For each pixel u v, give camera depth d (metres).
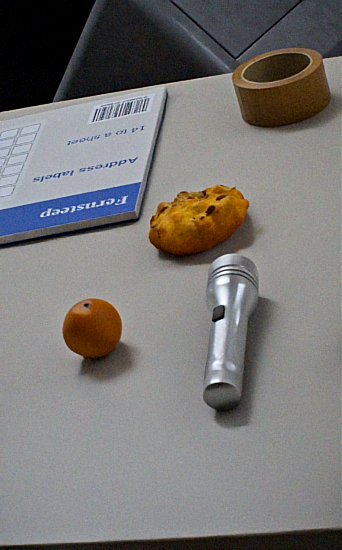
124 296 1.196
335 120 1.390
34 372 1.128
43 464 1.013
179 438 0.996
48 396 1.091
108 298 1.201
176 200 1.264
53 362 1.134
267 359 1.053
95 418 1.047
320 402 0.987
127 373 1.089
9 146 1.533
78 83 1.802
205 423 1.003
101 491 0.966
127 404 1.052
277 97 1.394
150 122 1.482
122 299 1.193
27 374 1.129
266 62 1.466
